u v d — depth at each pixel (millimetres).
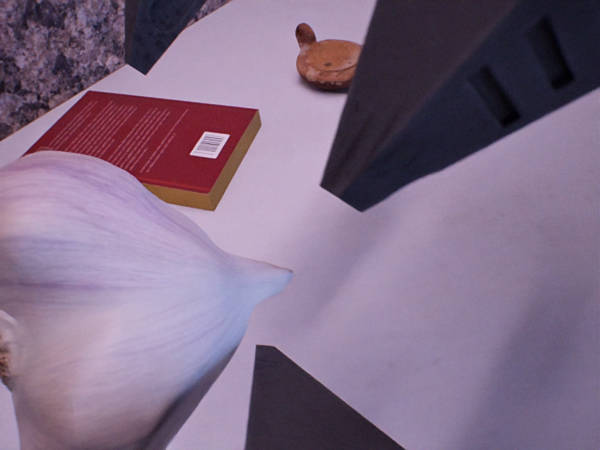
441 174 367
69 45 458
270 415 76
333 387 262
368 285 305
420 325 283
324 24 545
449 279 303
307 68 443
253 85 471
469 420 245
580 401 247
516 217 333
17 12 409
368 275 310
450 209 342
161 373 77
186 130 398
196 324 84
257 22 562
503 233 324
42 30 432
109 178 85
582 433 236
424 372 264
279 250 329
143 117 416
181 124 404
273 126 424
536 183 353
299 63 451
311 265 319
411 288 301
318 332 285
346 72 431
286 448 68
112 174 87
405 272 309
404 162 52
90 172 84
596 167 360
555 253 310
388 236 330
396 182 55
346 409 81
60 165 81
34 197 76
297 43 521
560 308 283
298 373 92
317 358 274
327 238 333
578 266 302
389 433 244
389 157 51
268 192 368
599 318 277
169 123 407
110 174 86
